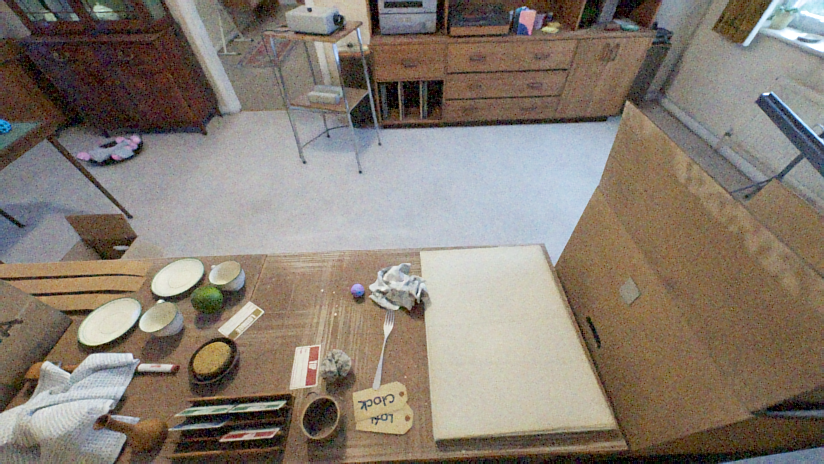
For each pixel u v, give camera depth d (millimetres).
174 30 2531
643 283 646
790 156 2079
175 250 1974
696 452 725
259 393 710
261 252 1954
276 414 674
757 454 801
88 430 602
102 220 1615
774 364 403
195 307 802
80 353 779
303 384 720
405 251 982
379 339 791
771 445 672
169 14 2512
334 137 2852
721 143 2571
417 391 708
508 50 2422
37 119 2709
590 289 844
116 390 689
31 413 609
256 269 943
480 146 2720
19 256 1959
